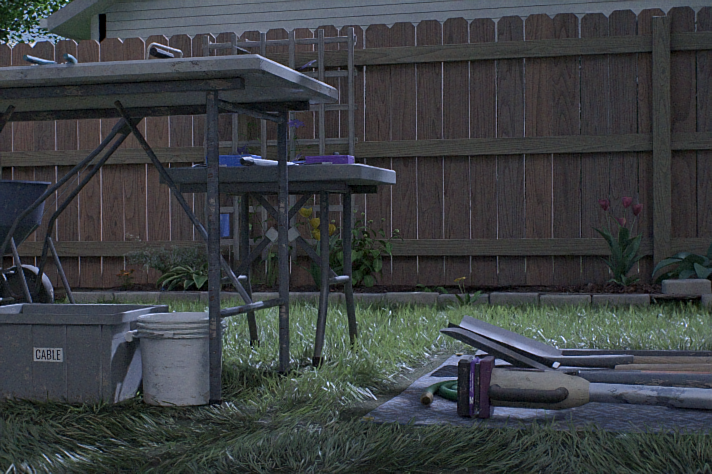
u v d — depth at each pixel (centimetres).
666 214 572.0
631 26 583.7
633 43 579.7
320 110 612.6
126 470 177.0
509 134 600.5
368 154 616.5
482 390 221.6
